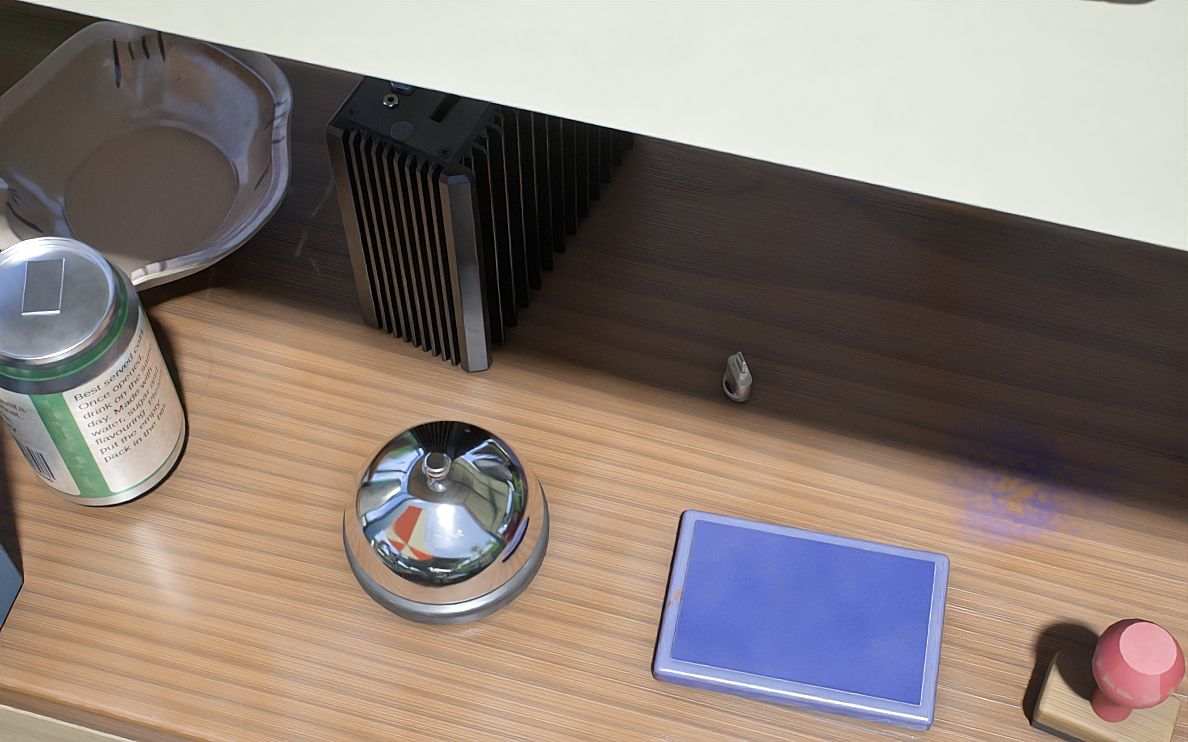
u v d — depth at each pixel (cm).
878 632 69.0
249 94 80.2
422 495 68.0
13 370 64.1
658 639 70.3
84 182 79.9
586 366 76.9
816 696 67.9
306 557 72.2
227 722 68.6
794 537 71.1
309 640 70.3
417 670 69.7
